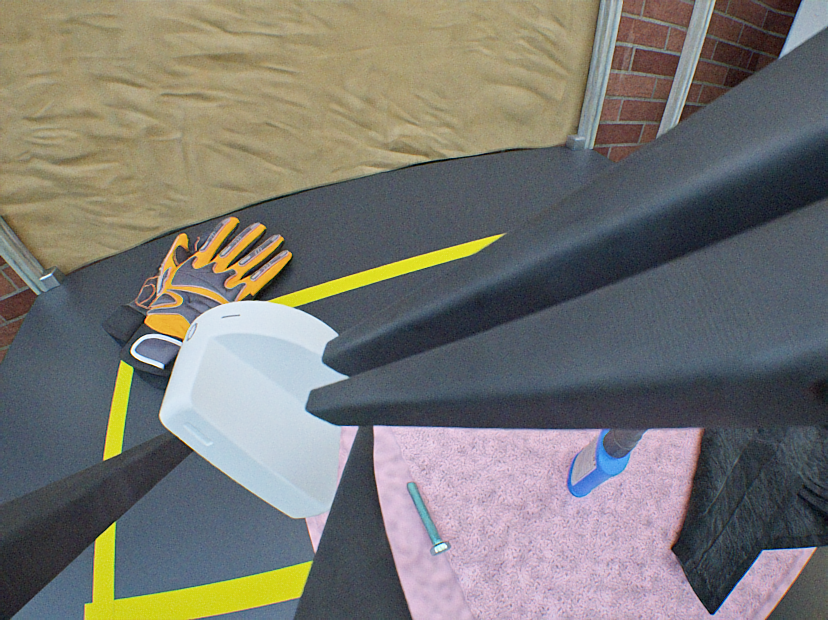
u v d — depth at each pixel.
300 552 0.209
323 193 0.545
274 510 0.229
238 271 0.373
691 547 0.175
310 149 0.511
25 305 0.594
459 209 0.493
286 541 0.214
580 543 0.202
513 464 0.247
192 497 0.231
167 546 0.202
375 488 0.057
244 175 0.500
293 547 0.211
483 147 0.624
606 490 0.226
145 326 0.296
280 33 0.370
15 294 0.564
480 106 0.559
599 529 0.207
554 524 0.214
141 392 0.297
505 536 0.211
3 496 0.204
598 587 0.180
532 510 0.222
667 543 0.192
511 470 0.244
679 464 0.231
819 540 0.161
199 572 0.192
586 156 0.637
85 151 0.355
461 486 0.238
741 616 0.146
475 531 0.215
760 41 0.729
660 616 0.159
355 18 0.390
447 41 0.457
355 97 0.476
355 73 0.449
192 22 0.317
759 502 0.191
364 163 0.562
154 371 0.274
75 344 0.343
